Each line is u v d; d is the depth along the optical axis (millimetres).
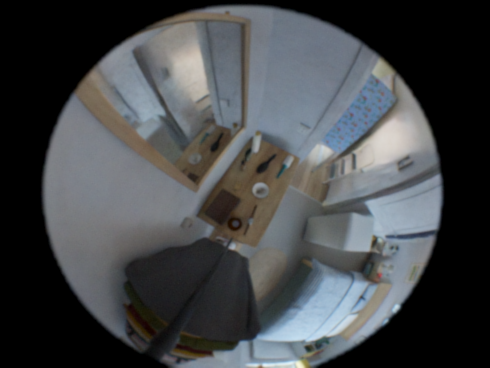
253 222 717
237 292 353
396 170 424
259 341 756
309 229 1413
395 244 764
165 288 197
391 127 420
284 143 955
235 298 306
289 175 805
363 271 1209
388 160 542
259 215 729
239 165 825
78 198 69
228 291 326
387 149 551
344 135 848
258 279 1355
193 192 559
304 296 834
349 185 1200
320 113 507
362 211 907
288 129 784
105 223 153
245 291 380
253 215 725
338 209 1270
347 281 792
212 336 101
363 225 720
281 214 1629
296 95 483
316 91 387
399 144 349
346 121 700
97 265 103
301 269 1279
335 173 1710
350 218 762
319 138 690
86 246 81
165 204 390
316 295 774
